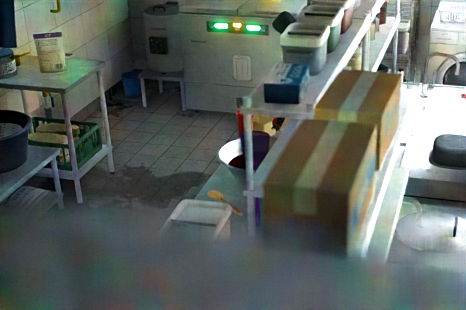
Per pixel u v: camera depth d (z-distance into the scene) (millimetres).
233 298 289
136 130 6404
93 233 332
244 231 332
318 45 2763
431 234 3202
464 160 3580
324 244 322
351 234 1683
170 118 6629
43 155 4919
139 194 5409
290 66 2720
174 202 5300
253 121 4133
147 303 286
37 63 5282
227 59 6373
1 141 4536
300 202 1638
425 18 6578
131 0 7151
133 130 6406
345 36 3278
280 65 2730
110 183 5558
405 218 3337
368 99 2160
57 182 5086
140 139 6242
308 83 2754
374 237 2428
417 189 3546
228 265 308
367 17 3411
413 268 306
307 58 2793
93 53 6645
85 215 345
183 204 3124
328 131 1886
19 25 5545
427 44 6677
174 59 6641
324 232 1657
